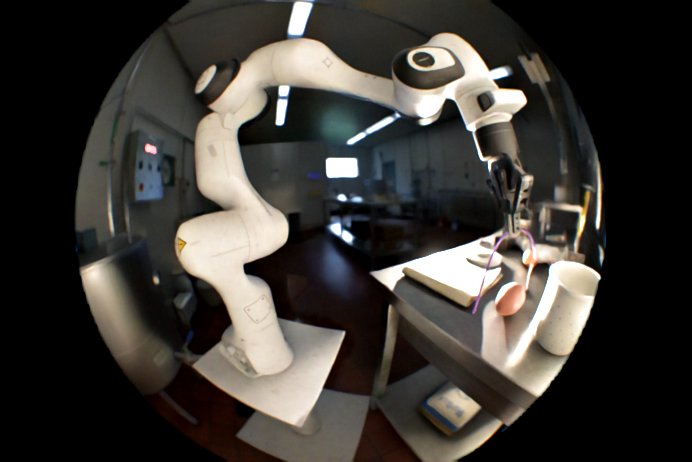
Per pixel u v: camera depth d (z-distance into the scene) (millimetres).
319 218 5421
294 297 1798
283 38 1367
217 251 258
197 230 241
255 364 316
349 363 960
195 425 255
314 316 1488
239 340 330
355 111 4022
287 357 375
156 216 1226
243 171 348
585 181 515
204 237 244
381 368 501
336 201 3507
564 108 905
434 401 417
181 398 391
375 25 1217
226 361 339
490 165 238
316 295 1841
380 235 2571
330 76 287
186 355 432
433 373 616
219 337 1077
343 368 919
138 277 363
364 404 628
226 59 1453
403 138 6065
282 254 3132
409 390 552
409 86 209
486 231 3488
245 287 303
